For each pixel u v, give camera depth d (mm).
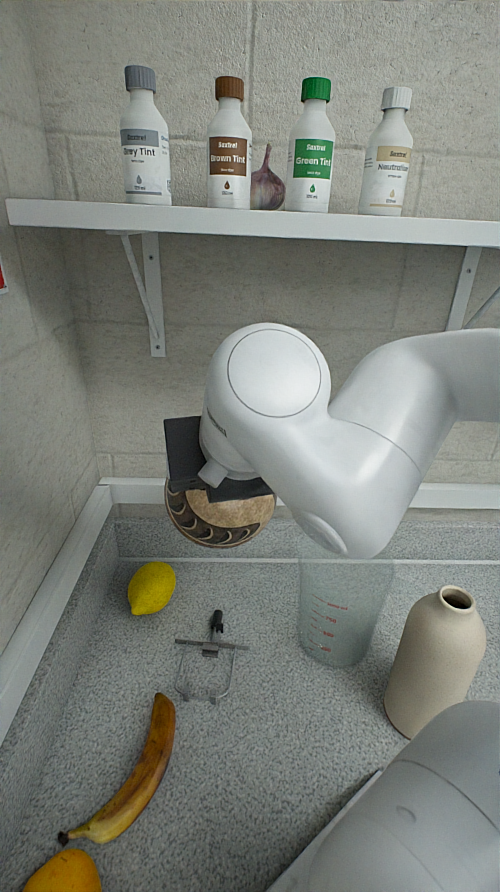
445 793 224
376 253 599
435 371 253
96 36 483
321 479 229
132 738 545
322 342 656
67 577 558
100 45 486
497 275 618
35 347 511
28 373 495
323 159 426
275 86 509
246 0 473
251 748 540
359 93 514
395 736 560
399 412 243
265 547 823
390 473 233
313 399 239
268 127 527
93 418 704
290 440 233
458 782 227
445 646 473
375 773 506
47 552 555
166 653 652
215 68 499
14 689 430
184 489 415
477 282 622
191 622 704
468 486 779
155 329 614
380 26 486
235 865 442
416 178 558
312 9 478
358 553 242
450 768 235
